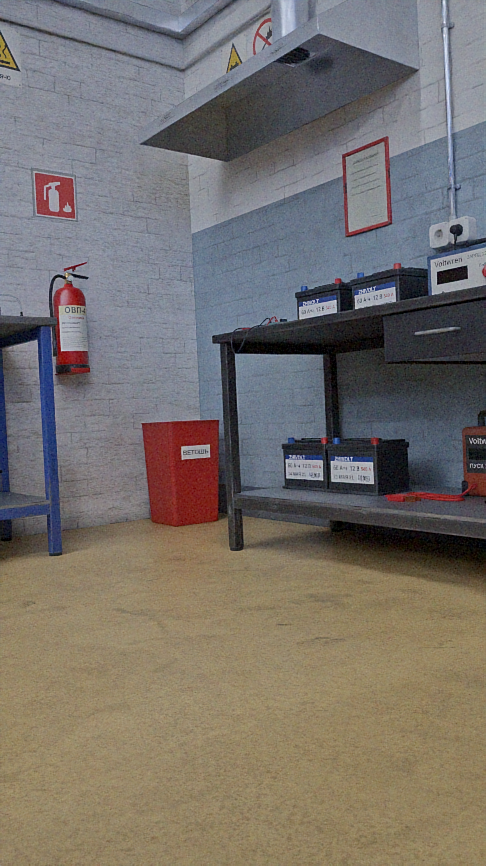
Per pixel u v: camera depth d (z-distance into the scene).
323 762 1.106
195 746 1.179
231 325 3.737
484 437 2.358
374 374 3.008
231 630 1.795
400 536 2.944
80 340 3.403
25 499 2.947
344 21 2.524
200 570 2.495
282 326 2.501
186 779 1.074
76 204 3.575
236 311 3.699
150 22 3.762
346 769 1.082
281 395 3.464
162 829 0.947
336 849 0.887
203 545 2.963
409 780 1.042
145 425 3.629
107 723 1.283
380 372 2.982
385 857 0.867
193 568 2.533
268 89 3.417
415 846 0.886
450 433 2.733
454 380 2.707
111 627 1.868
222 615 1.931
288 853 0.884
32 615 2.017
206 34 3.777
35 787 1.070
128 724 1.275
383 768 1.080
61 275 3.421
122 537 3.250
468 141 2.610
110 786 1.063
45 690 1.453
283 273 3.410
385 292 2.621
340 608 1.946
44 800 1.033
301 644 1.664
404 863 0.854
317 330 2.520
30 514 2.821
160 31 3.847
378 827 0.929
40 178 3.468
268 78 3.361
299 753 1.139
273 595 2.115
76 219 3.575
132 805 1.009
